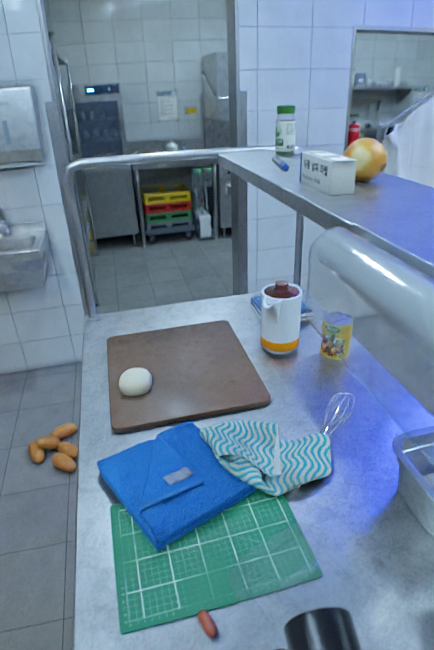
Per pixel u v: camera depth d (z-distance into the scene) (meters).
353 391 1.010
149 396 1.000
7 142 1.987
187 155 1.207
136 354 1.159
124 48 4.354
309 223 2.700
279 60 2.223
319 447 0.823
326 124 2.438
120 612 0.589
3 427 2.234
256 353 1.168
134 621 0.578
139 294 3.625
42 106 2.064
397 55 5.026
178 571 0.641
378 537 0.680
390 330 2.966
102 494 0.776
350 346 1.181
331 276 2.920
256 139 2.386
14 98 1.911
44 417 2.297
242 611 0.589
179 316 1.370
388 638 0.547
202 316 1.365
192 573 0.638
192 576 0.633
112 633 0.567
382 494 0.753
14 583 1.498
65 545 1.632
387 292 0.405
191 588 0.617
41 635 1.342
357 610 0.582
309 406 0.970
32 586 1.488
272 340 1.136
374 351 2.745
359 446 0.857
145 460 0.819
